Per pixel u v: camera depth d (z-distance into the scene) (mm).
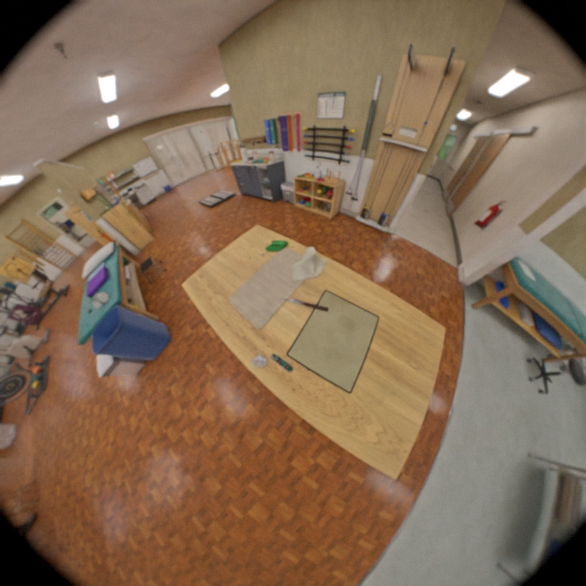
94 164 2160
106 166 2510
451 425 722
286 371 498
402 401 404
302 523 469
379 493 550
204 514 461
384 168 1387
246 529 429
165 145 3682
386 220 1892
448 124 685
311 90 1093
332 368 493
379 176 1543
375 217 2053
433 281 1550
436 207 2838
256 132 1999
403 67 514
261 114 1656
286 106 1399
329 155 1740
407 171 1273
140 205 4292
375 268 1691
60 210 2742
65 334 1231
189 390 1020
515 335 997
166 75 1036
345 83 882
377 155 1351
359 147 1424
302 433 860
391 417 380
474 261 1337
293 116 1481
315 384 469
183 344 1257
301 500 574
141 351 981
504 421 581
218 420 902
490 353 969
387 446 328
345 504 535
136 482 490
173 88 1539
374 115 1028
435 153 956
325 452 771
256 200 2909
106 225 1516
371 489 577
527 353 838
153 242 2406
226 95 3027
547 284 634
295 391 458
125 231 1878
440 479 506
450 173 3399
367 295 657
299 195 2454
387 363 487
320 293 674
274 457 761
